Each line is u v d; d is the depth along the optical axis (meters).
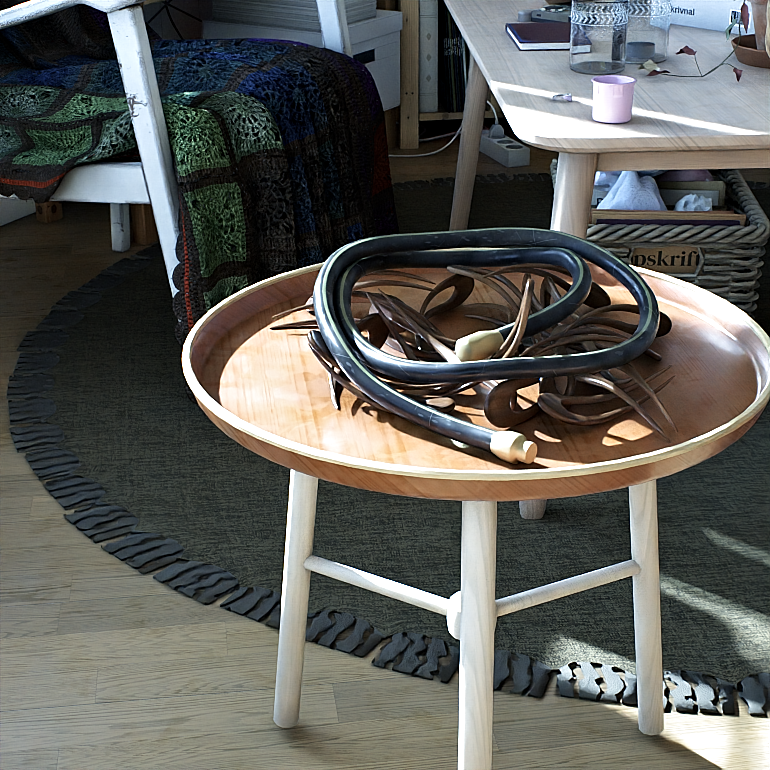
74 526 1.796
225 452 1.973
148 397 2.143
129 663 1.526
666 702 1.449
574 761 1.372
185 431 2.035
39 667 1.520
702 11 2.121
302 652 1.370
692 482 1.881
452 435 1.000
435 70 3.412
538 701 1.459
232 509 1.825
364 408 1.065
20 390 2.170
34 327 2.417
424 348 1.171
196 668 1.516
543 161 3.355
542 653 1.529
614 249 2.133
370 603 1.622
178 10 3.197
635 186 2.181
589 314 1.128
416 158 3.389
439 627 1.576
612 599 1.625
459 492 0.936
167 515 1.812
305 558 1.316
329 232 2.188
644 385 1.037
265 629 1.582
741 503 1.828
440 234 1.224
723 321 1.201
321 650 1.544
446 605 1.243
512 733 1.412
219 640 1.563
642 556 1.297
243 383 1.109
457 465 0.980
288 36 3.102
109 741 1.406
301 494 1.282
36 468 1.940
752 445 1.979
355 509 1.822
